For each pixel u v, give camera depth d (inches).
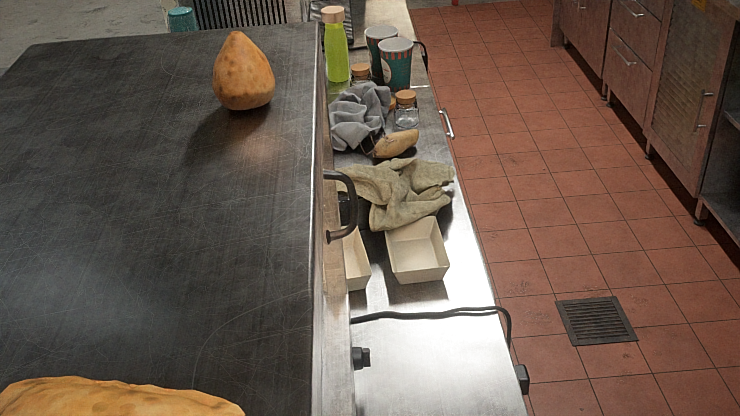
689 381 84.88
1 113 26.24
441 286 47.46
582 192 119.52
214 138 23.54
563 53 168.51
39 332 16.23
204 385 14.58
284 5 81.38
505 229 112.29
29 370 15.25
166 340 15.75
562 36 170.97
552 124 139.87
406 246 51.28
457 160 130.77
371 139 62.49
